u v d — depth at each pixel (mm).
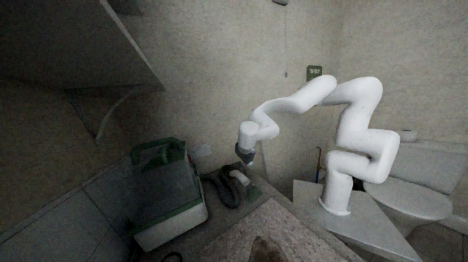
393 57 853
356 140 355
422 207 637
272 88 815
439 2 648
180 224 337
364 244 358
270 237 306
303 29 830
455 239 741
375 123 1042
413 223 656
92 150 312
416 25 734
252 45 670
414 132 795
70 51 160
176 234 338
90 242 234
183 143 492
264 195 468
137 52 193
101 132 339
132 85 337
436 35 684
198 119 622
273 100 389
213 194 526
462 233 761
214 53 583
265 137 365
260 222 352
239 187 543
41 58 161
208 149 678
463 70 641
